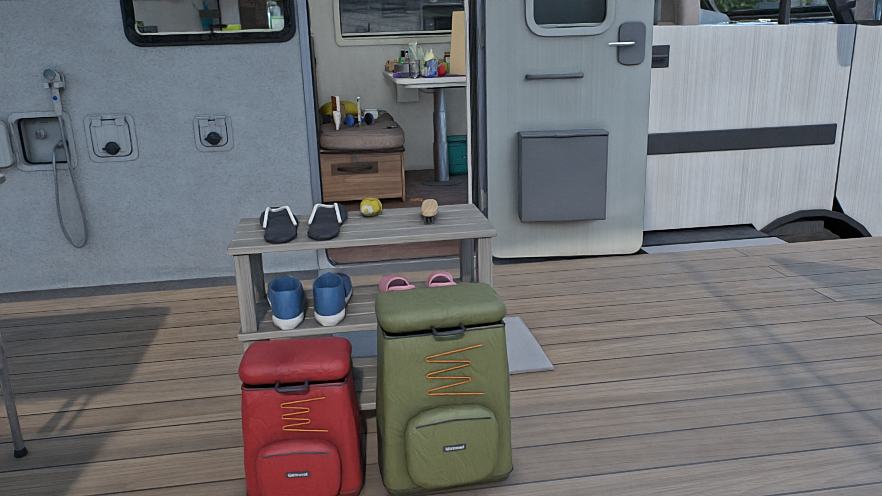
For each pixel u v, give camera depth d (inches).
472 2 121.50
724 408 77.28
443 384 61.60
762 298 107.59
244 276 66.01
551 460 68.98
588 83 121.09
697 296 109.21
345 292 73.16
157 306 112.51
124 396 84.27
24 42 111.51
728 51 134.17
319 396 60.75
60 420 79.40
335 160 171.49
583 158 120.01
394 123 181.19
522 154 119.75
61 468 70.43
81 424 78.41
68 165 115.87
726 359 88.49
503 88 121.21
